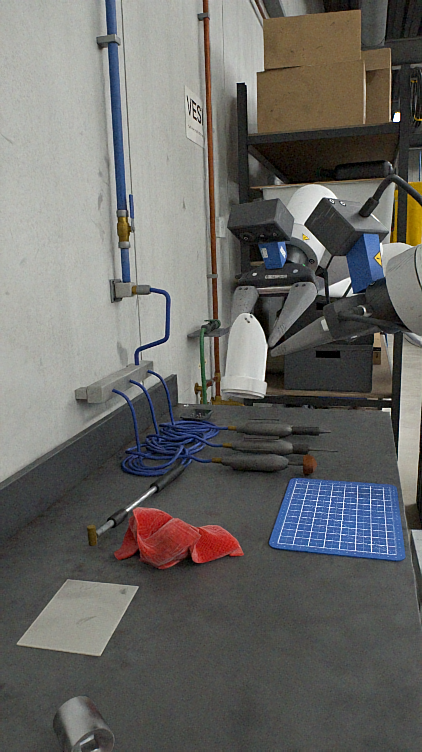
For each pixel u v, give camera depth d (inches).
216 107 92.84
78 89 48.28
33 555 35.73
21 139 40.50
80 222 49.49
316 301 96.97
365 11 231.09
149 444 53.52
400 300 17.63
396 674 24.35
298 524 38.53
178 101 74.09
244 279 28.20
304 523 38.64
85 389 49.40
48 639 27.46
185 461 51.68
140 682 24.51
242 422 63.21
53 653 26.52
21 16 39.78
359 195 92.77
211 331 83.39
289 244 28.09
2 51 37.88
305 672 24.76
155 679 24.67
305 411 66.72
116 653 26.43
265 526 38.66
